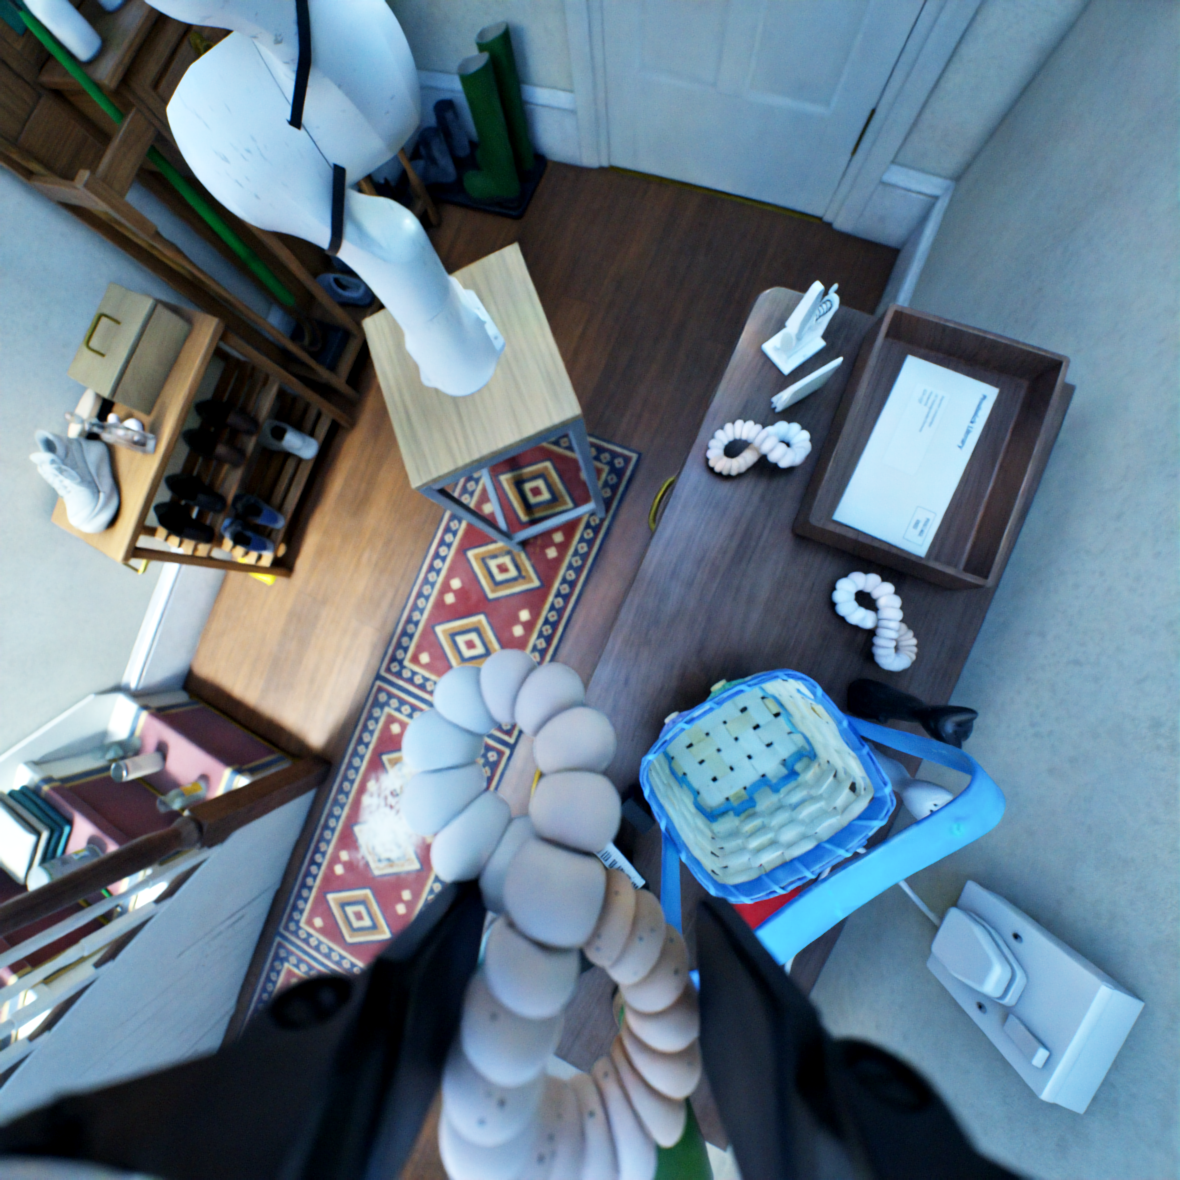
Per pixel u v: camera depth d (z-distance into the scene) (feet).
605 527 3.960
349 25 0.794
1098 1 1.818
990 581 1.032
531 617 4.031
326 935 4.222
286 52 0.751
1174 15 1.244
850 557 1.208
